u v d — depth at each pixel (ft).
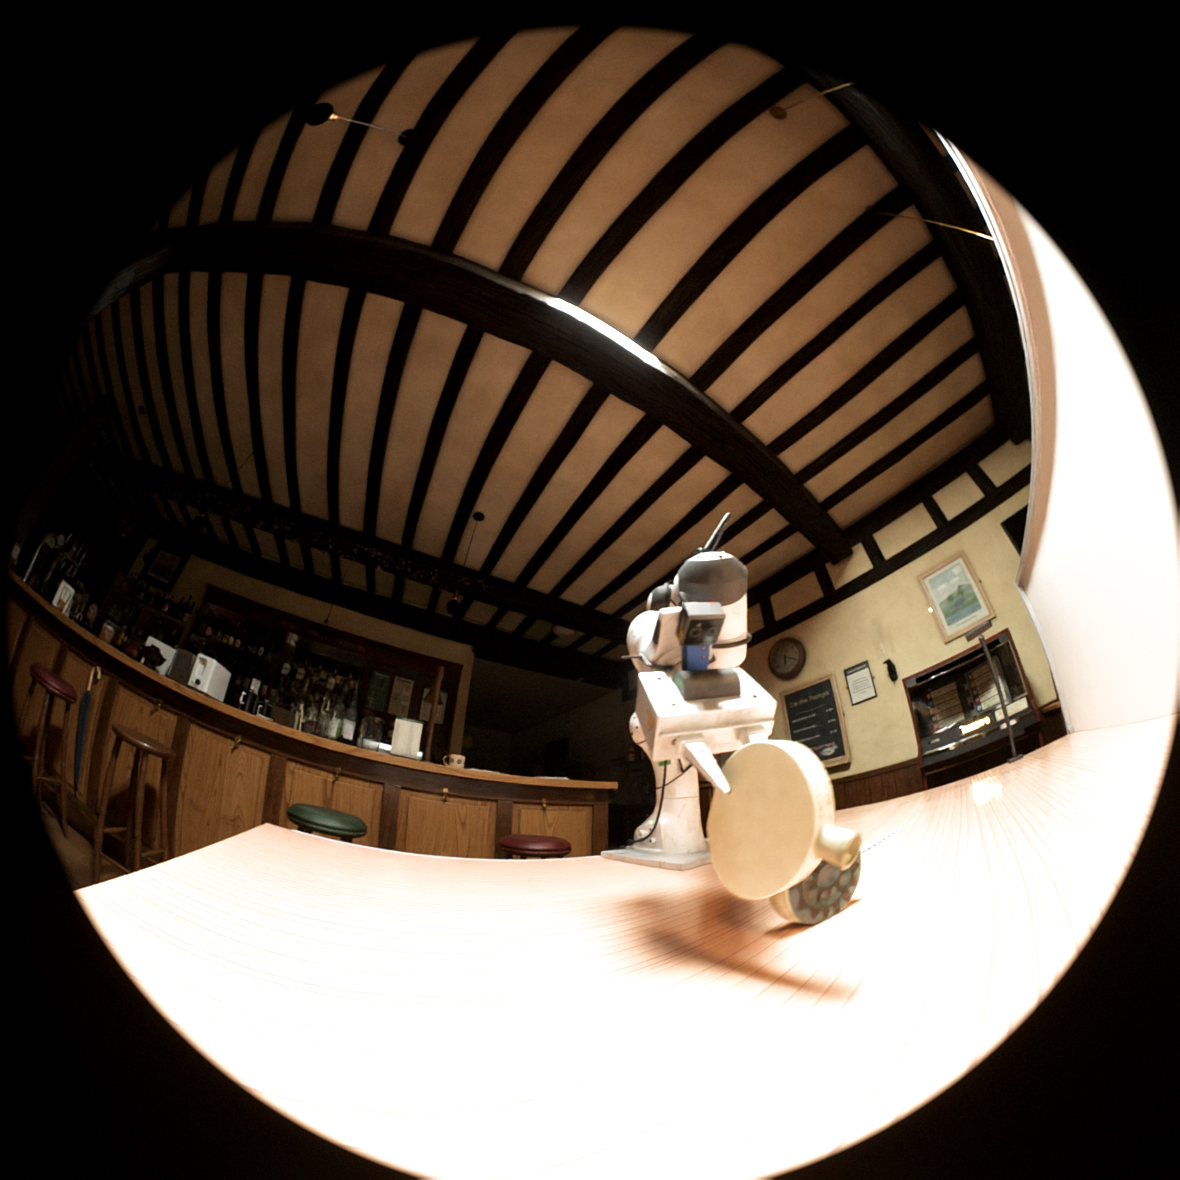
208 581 7.599
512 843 4.051
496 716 22.801
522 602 11.352
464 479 7.689
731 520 8.817
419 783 4.893
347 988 0.299
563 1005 0.429
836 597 8.467
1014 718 2.759
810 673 8.676
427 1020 0.292
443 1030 0.275
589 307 4.377
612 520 9.000
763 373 5.189
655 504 8.469
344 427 5.925
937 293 2.425
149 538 5.880
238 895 0.414
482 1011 0.367
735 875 0.657
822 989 0.331
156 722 2.348
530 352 5.105
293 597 9.743
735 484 7.632
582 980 0.549
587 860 2.330
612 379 4.855
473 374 5.395
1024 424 3.066
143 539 5.629
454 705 11.332
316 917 0.542
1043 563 1.359
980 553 4.824
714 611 1.103
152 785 1.890
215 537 8.092
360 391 5.257
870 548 7.747
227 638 7.401
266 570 9.299
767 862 0.594
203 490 5.851
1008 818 0.656
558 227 3.079
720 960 0.597
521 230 3.033
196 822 2.249
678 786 2.528
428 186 2.056
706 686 1.038
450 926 0.799
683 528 9.041
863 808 2.993
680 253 3.412
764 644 10.407
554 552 10.145
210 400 3.969
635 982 0.534
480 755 25.572
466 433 6.576
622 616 13.365
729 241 3.029
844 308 3.587
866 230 2.040
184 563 6.943
